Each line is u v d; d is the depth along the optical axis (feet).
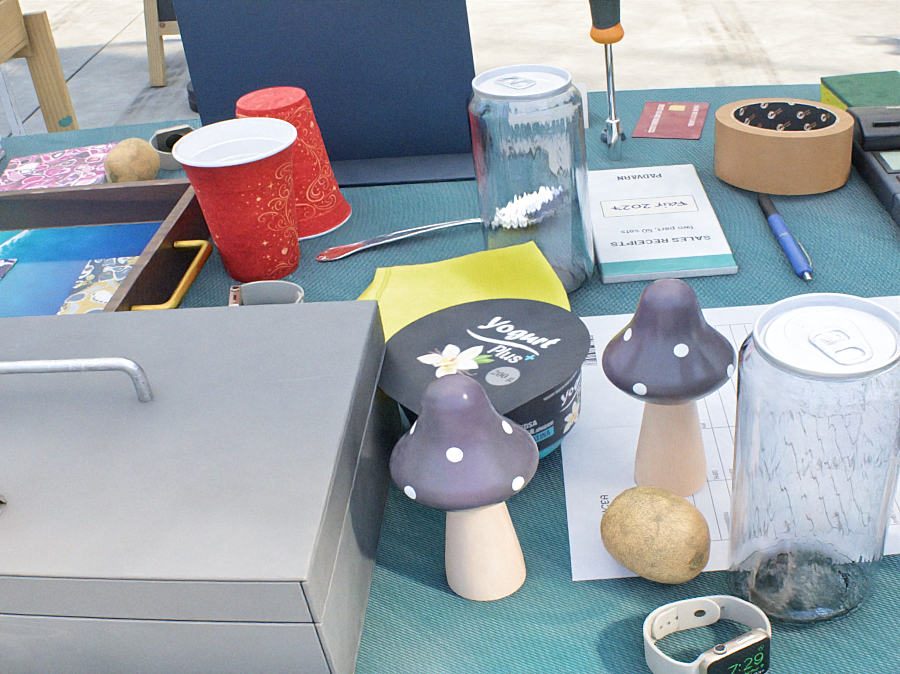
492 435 1.540
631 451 1.983
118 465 1.622
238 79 3.028
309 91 3.038
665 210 2.694
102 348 1.906
